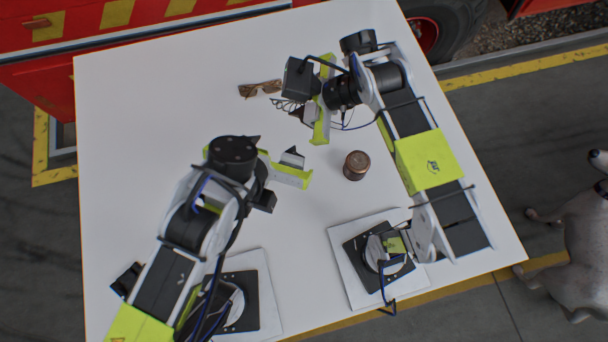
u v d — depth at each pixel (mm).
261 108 993
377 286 784
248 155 388
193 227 360
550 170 1812
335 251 828
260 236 856
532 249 1659
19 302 1562
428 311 1555
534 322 1539
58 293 1577
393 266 731
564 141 1876
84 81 1026
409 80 455
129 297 360
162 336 348
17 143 1858
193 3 1268
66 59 1359
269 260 835
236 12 1342
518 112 1943
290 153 526
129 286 787
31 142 1861
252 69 1044
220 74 1037
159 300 359
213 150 379
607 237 1216
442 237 380
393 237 549
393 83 452
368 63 510
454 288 1592
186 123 974
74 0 1135
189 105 996
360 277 791
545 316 1549
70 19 1197
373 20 1118
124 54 1063
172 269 364
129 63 1051
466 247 377
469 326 1532
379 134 964
